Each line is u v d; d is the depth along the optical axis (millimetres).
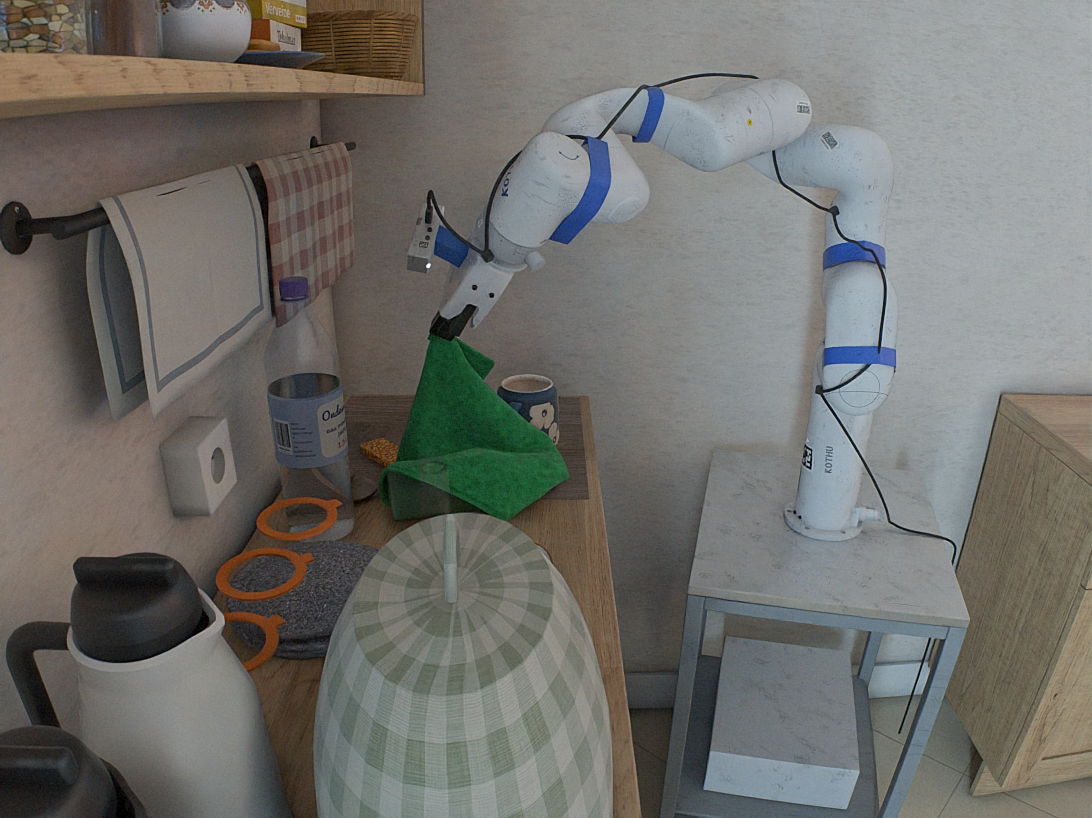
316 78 601
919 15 1194
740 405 1472
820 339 1423
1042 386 1464
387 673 415
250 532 987
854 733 1249
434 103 1254
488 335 1413
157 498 731
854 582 1036
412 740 394
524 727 412
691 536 1584
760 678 1391
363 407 1337
